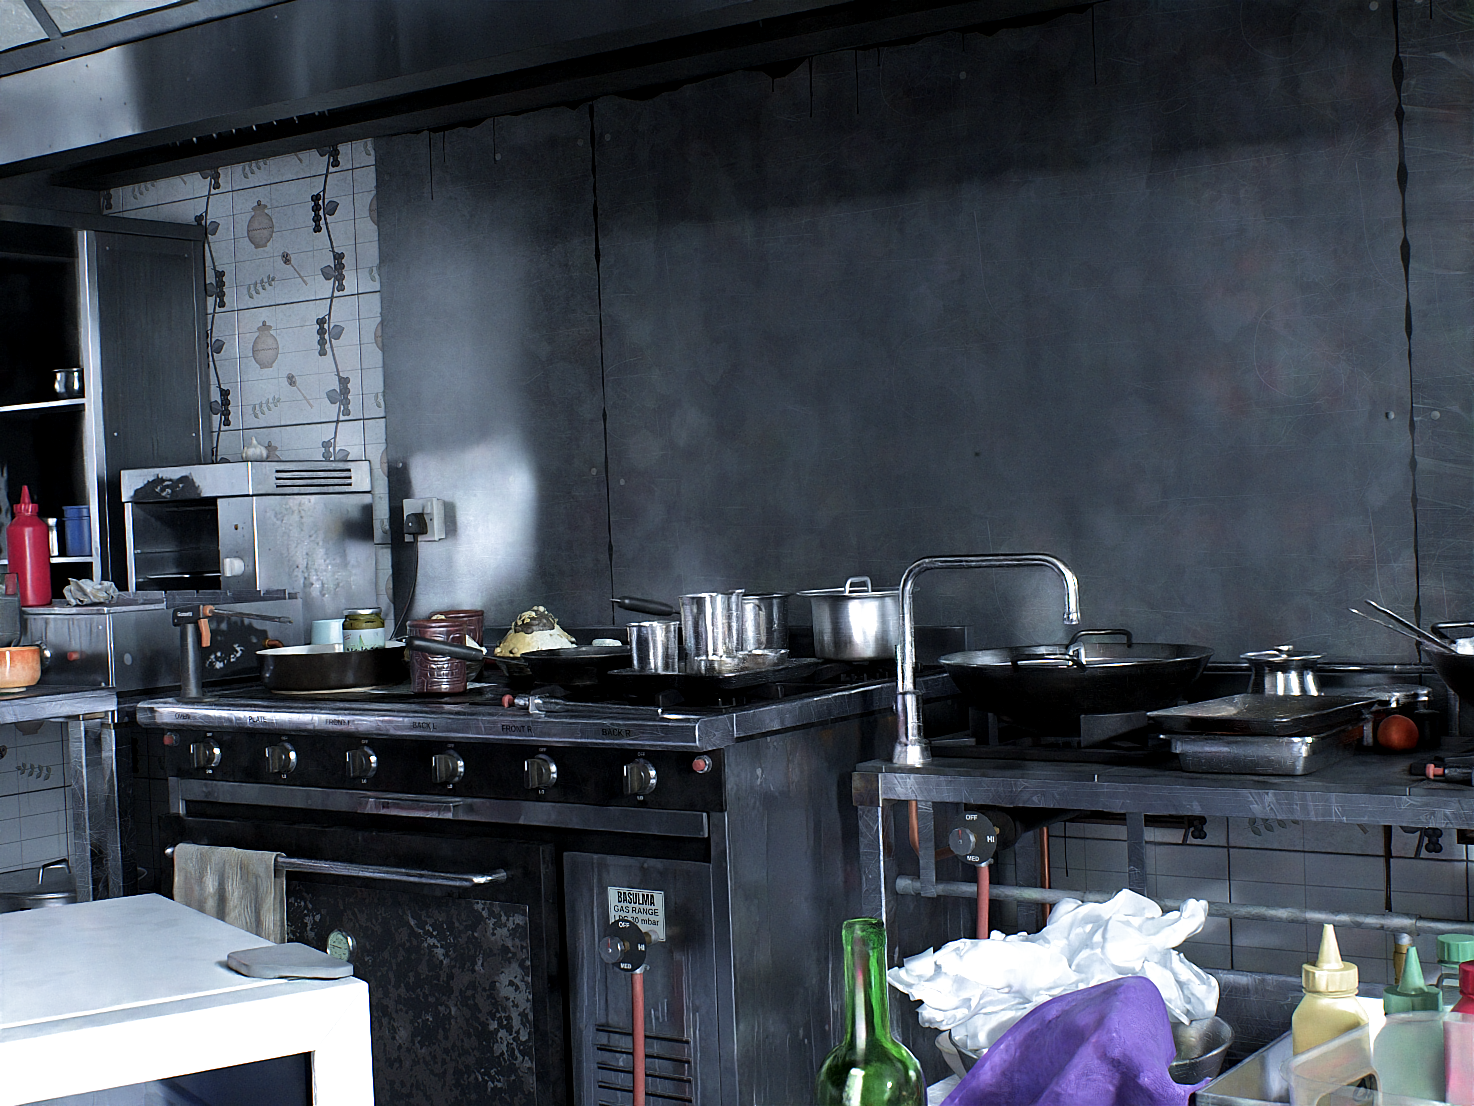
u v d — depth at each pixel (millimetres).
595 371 4078
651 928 2953
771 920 2956
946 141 3606
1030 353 3531
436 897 3143
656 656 3040
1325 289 3232
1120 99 3417
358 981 1400
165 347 4548
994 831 2879
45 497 4739
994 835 2879
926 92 3625
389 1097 3220
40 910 1708
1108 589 3467
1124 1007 1648
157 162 4583
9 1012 1345
